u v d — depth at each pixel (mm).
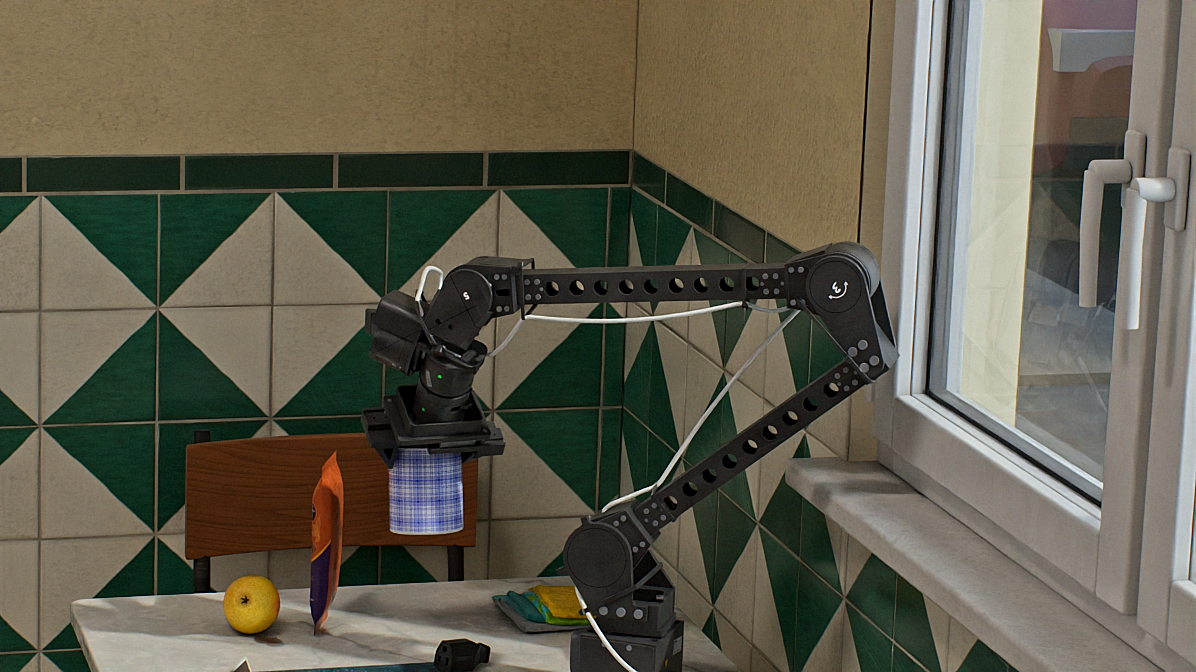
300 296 4331
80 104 4200
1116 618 3069
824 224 3702
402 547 4443
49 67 4180
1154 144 2919
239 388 4335
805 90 3753
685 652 3753
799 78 3771
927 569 3268
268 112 4268
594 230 4421
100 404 4289
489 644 3756
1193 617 2866
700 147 4130
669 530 4292
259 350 4331
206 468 4223
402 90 4310
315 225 4316
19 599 4315
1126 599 3004
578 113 4381
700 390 4151
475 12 4314
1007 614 3129
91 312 4260
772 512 3896
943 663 3390
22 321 4238
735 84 3993
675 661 3584
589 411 4474
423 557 4454
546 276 3505
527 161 4376
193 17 4216
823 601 3733
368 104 4301
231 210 4281
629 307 4443
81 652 4352
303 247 4318
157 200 4253
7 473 4275
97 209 4234
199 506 4229
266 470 4263
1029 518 3201
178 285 4283
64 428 4282
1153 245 2935
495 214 4379
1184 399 2878
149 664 3645
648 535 3528
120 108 4215
